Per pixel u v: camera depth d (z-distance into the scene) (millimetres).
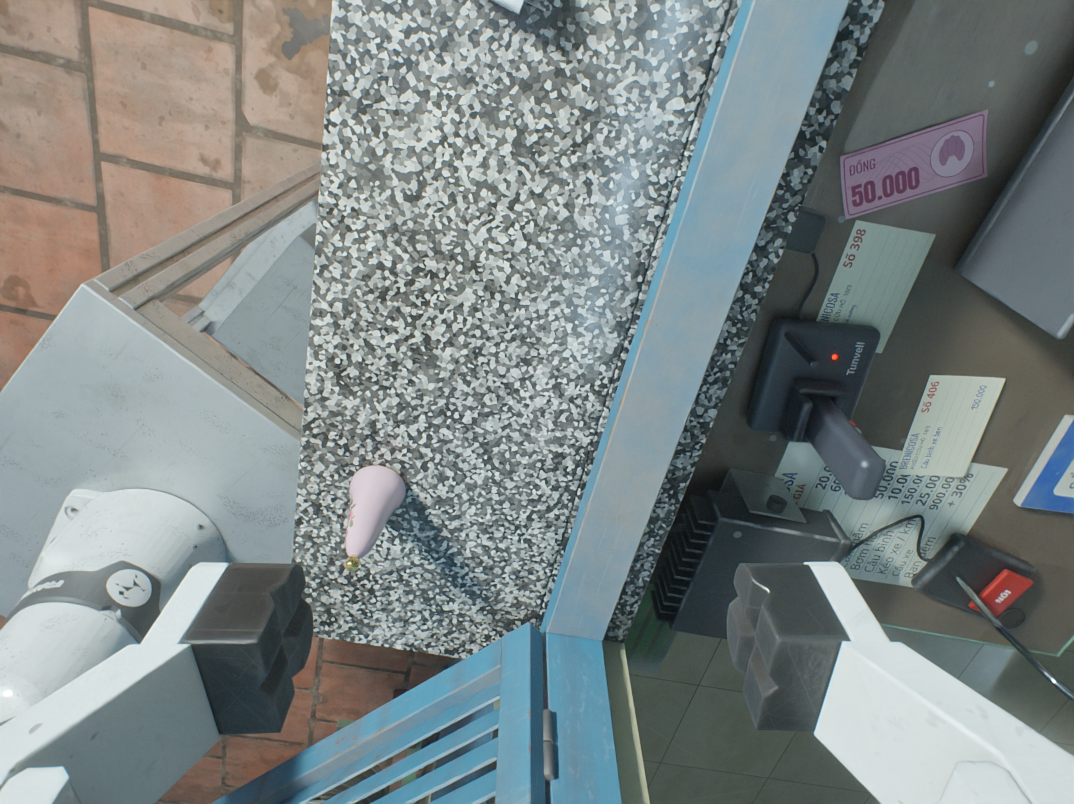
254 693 89
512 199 503
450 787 1309
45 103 1328
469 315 546
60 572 588
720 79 456
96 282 591
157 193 1409
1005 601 913
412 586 683
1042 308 539
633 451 576
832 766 2355
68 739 73
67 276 1491
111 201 1416
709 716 2223
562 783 541
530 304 542
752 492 806
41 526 697
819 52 435
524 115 476
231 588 93
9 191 1406
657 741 2279
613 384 578
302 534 649
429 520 644
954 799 69
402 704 695
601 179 497
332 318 545
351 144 483
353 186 497
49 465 662
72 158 1376
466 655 731
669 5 446
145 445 653
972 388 800
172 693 83
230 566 97
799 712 93
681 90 470
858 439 661
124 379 620
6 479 669
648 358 534
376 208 505
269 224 943
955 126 660
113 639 562
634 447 574
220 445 655
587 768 557
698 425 599
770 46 432
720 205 479
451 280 532
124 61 1295
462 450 607
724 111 450
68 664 523
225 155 1376
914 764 81
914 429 824
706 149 461
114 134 1355
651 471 586
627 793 578
